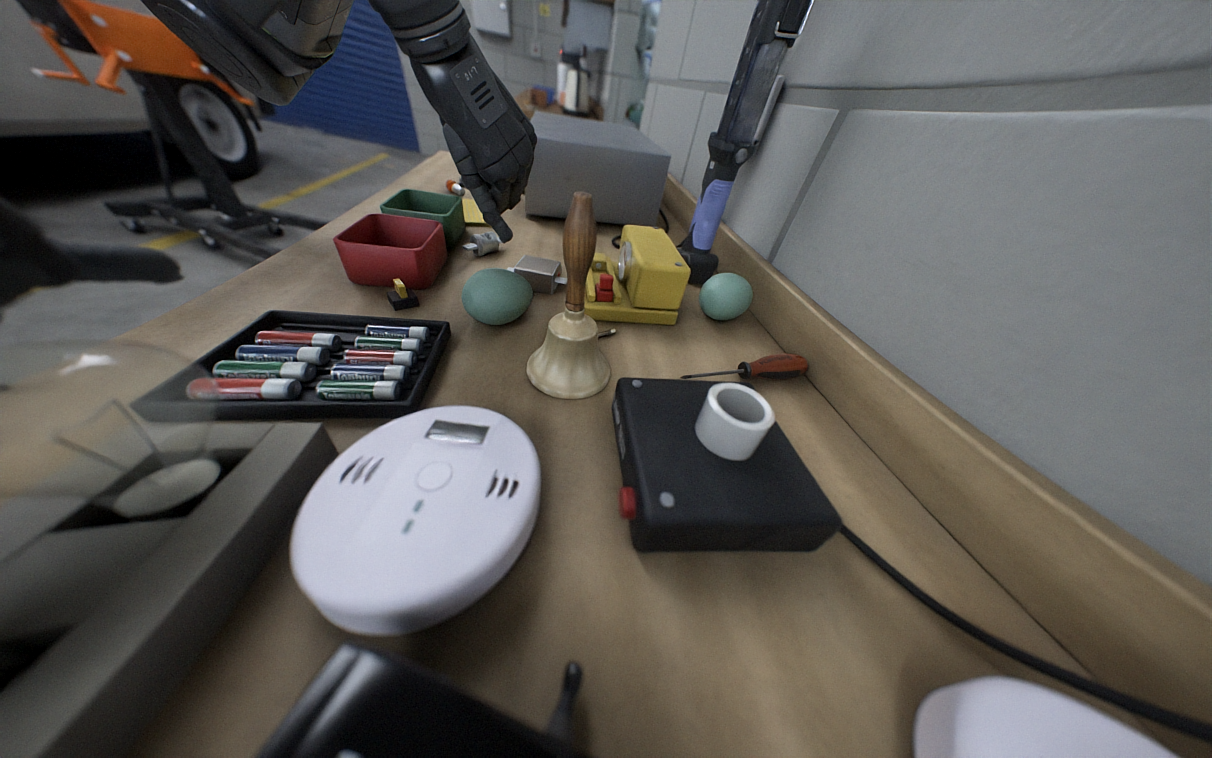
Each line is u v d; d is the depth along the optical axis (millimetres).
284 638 173
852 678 189
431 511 180
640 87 4498
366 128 4644
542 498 233
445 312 389
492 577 177
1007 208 257
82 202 2326
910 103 326
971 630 205
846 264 365
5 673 165
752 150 434
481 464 204
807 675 186
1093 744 160
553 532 217
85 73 2242
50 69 2136
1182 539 202
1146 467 208
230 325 329
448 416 229
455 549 169
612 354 368
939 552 248
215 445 206
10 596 158
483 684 166
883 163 339
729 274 427
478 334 365
